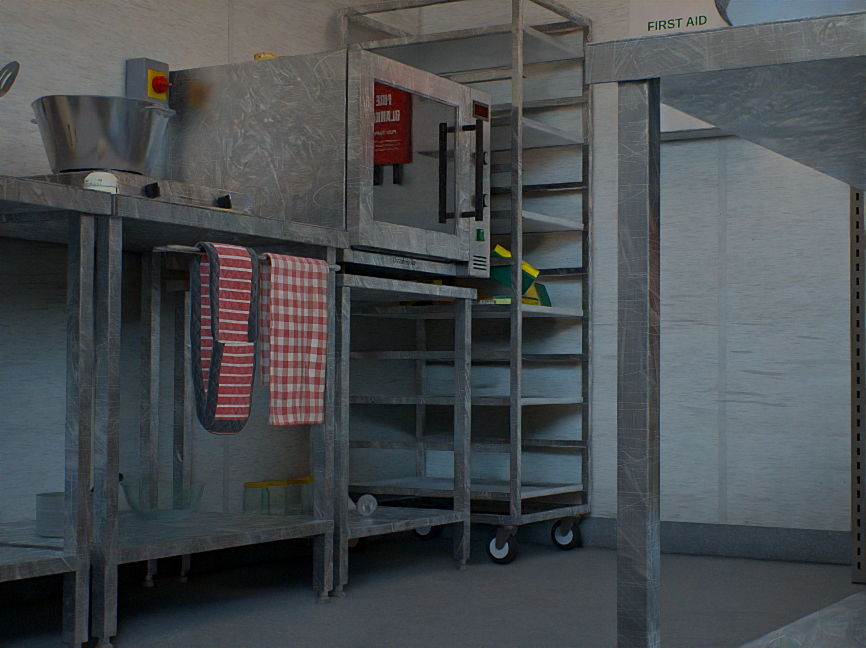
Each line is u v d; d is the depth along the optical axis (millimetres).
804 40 1487
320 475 3609
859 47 1459
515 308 4357
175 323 3993
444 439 5029
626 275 1587
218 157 3923
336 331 3733
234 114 3901
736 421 4607
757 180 4600
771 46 1504
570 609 3532
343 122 3728
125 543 3074
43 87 3666
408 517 4072
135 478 3935
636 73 1576
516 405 4345
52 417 3678
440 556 4576
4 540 3117
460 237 4136
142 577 3951
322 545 3600
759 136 2031
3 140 3552
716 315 4651
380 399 4609
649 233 1579
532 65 4910
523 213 4418
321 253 3630
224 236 3505
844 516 4432
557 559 4518
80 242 2895
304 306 3374
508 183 5033
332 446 3628
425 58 4823
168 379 4054
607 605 3599
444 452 5122
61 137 3231
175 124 4000
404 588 3870
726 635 3184
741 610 3533
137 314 3950
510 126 4472
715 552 4625
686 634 3193
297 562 4406
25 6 3618
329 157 3746
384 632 3195
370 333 4930
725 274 4640
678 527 4688
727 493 4614
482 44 4617
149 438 3882
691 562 4464
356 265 3844
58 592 3686
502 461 5009
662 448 4726
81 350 2890
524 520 4372
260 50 4430
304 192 3781
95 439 2965
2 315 3542
